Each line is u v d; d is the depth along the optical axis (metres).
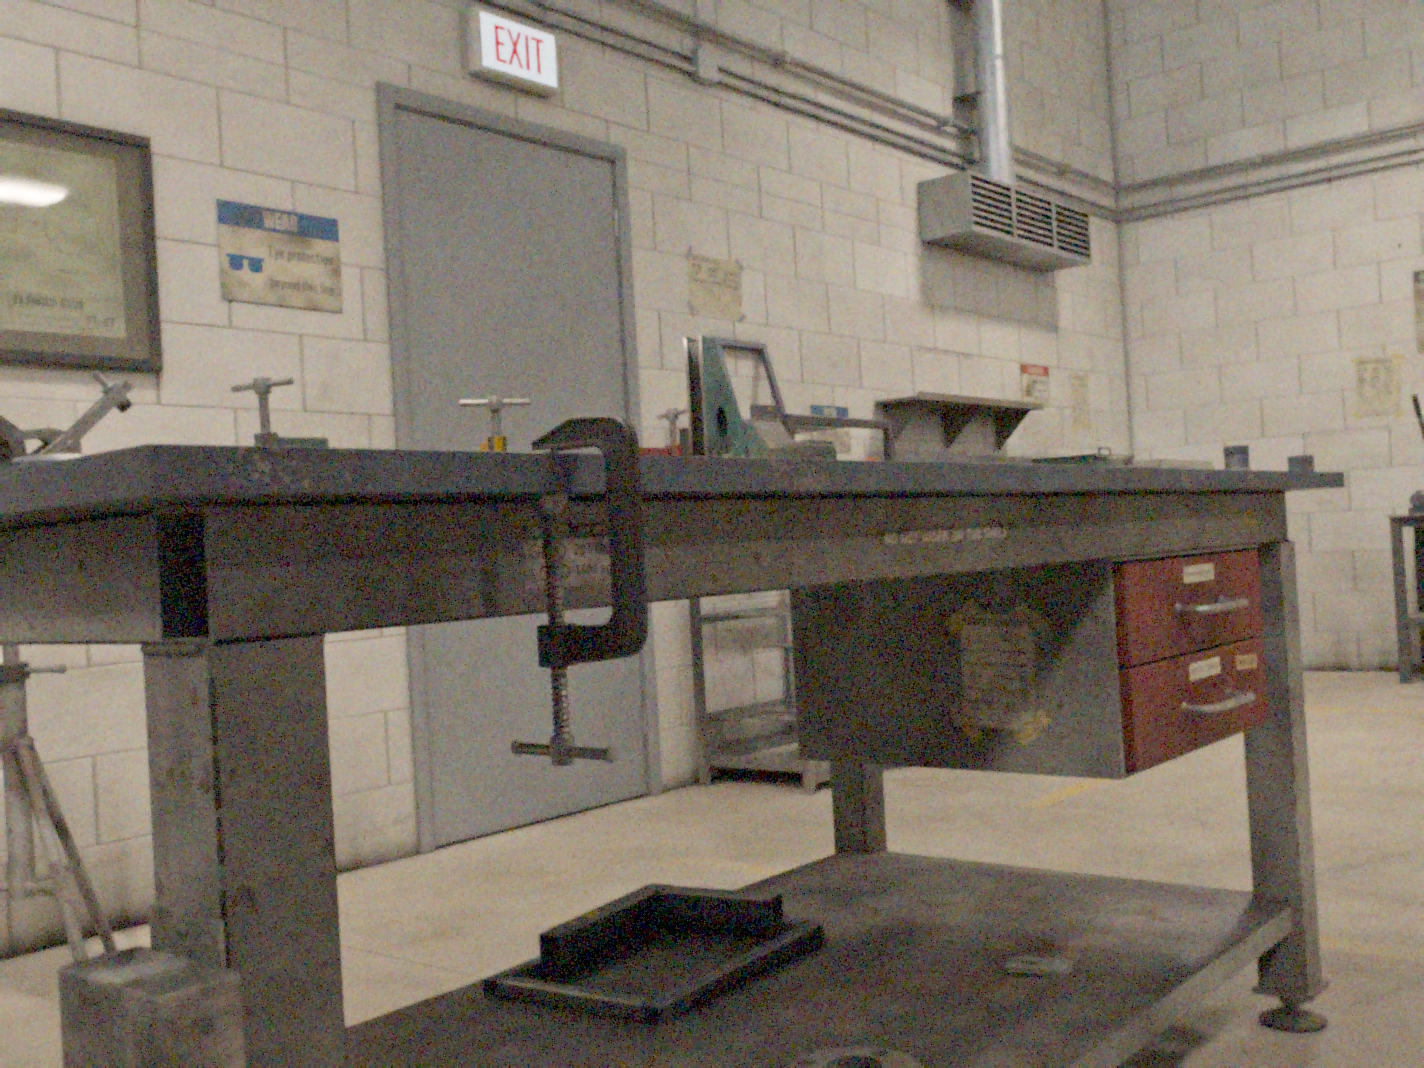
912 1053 1.606
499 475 0.850
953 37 6.430
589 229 4.514
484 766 4.060
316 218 3.708
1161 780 4.332
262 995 0.778
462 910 3.204
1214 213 7.408
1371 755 4.562
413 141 3.979
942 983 1.852
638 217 4.698
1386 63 6.848
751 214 5.181
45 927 3.075
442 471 0.816
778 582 1.176
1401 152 6.799
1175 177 7.475
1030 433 6.814
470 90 4.153
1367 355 6.941
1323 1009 2.237
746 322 5.126
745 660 5.017
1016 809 4.007
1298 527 7.175
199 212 3.451
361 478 0.772
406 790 3.841
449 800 3.956
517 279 4.260
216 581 0.778
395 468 0.790
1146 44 7.618
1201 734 1.872
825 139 5.582
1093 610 1.720
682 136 4.897
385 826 3.782
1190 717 1.845
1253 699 1.916
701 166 4.970
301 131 3.691
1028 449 6.791
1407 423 6.833
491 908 3.207
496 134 4.225
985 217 6.566
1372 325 6.923
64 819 2.810
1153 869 3.214
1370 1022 2.168
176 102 3.418
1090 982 1.821
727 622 4.948
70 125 3.183
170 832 0.795
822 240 5.527
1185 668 1.841
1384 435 6.902
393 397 3.877
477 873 3.580
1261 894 2.179
